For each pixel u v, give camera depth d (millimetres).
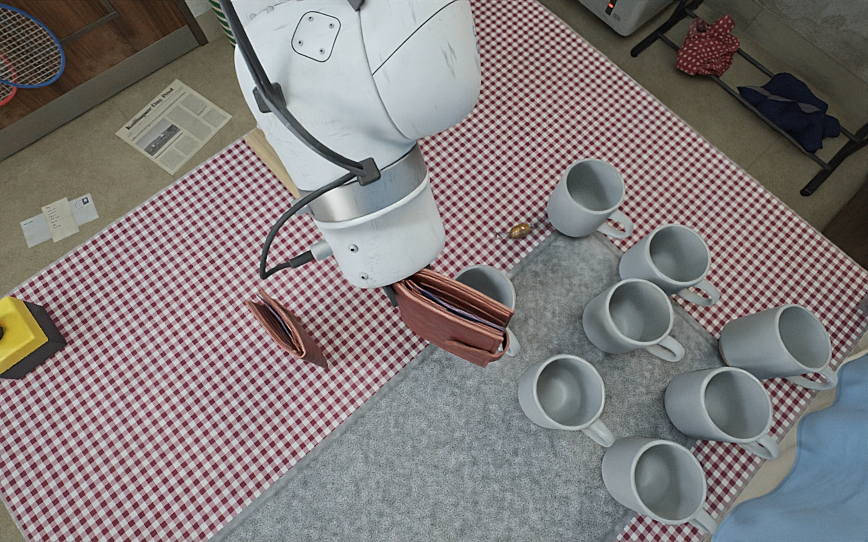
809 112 1548
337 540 508
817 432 539
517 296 605
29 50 1269
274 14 205
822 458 522
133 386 555
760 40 1750
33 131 1470
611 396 569
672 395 537
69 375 556
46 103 1435
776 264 639
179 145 1522
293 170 240
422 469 534
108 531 506
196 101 1579
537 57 737
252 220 629
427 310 290
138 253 608
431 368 571
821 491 491
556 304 604
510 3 771
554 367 558
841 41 1566
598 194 621
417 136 232
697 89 1686
